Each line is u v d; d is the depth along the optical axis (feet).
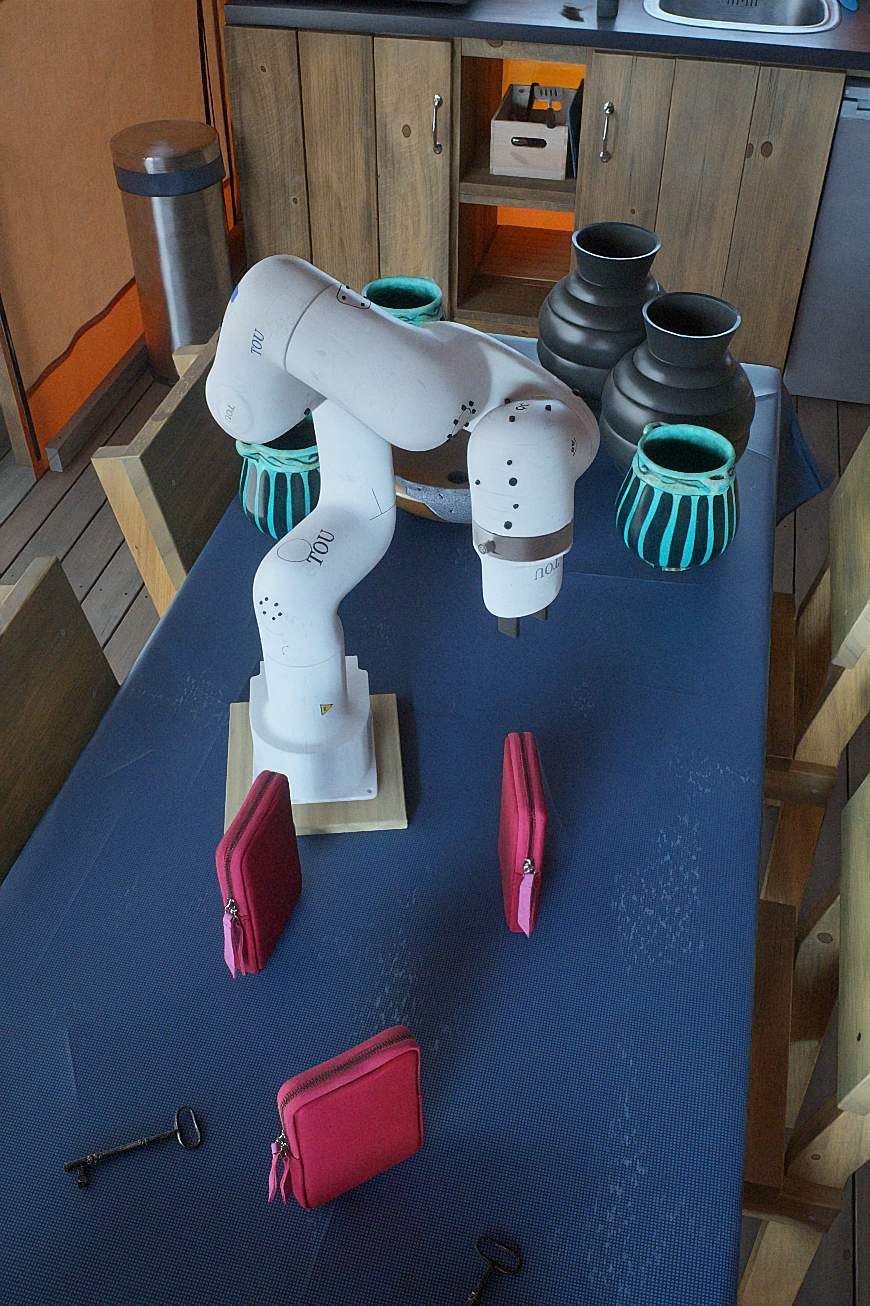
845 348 10.384
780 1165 4.239
